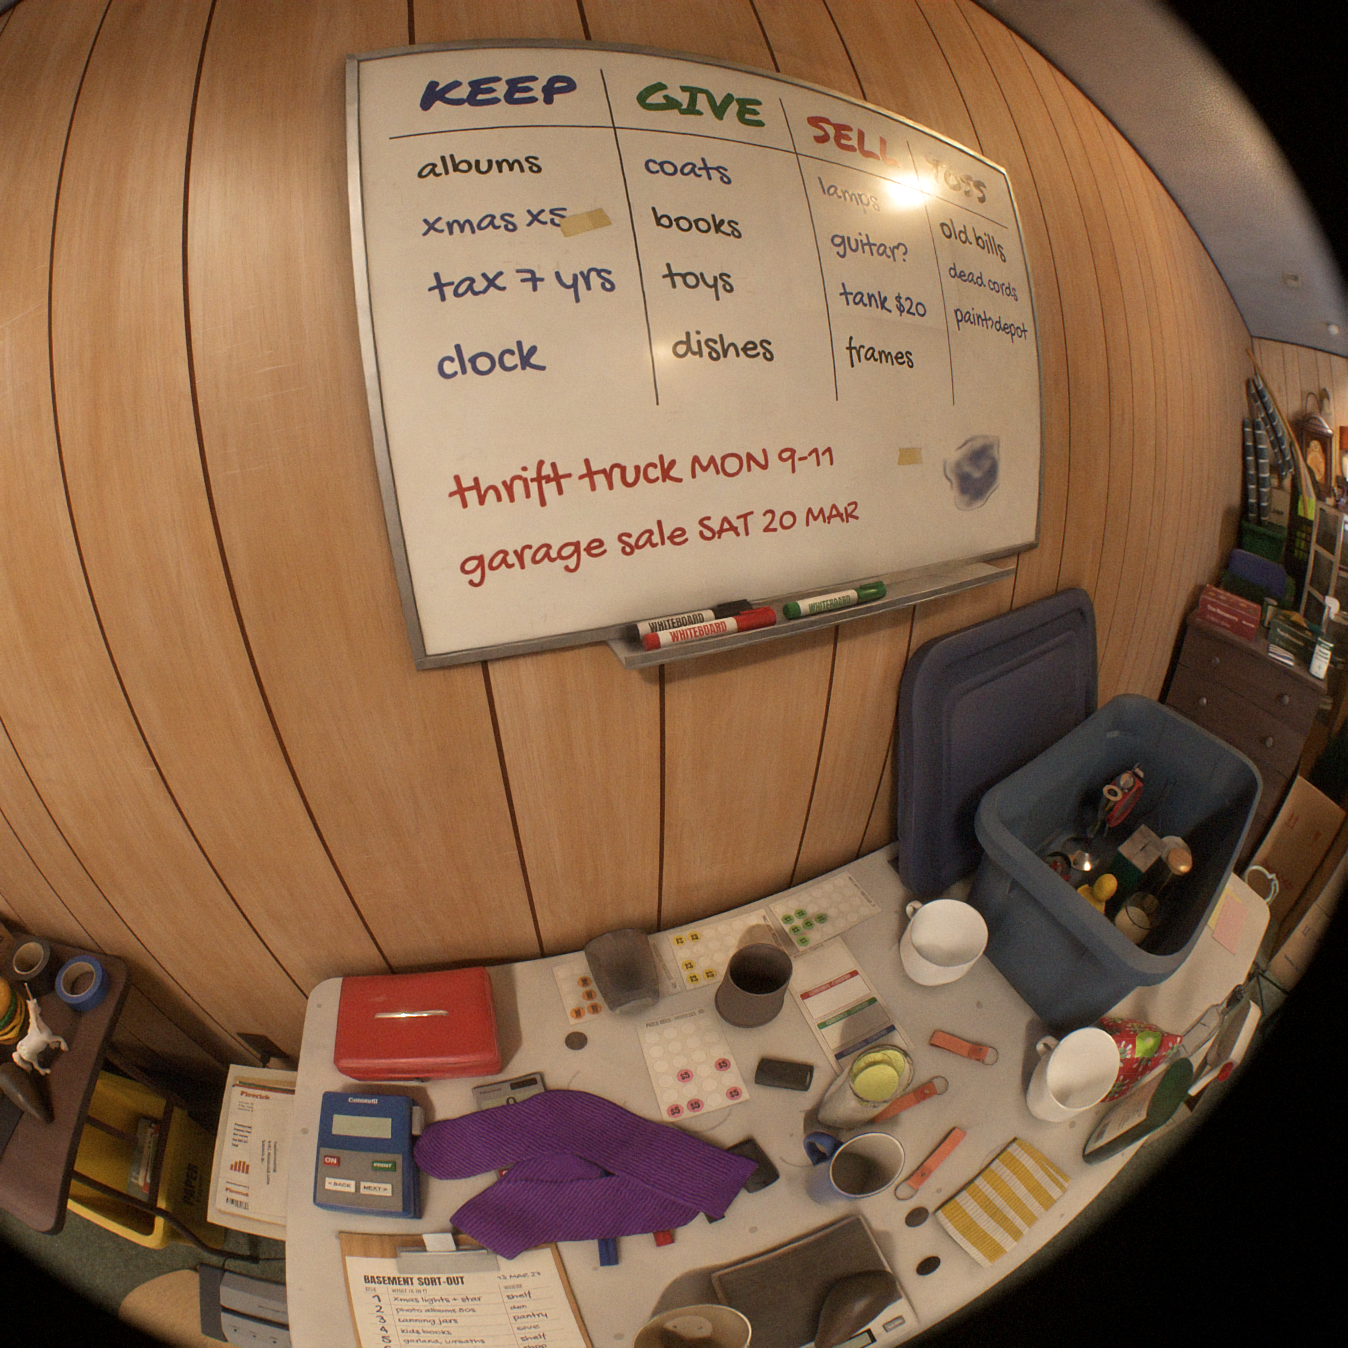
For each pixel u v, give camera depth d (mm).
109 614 423
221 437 402
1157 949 191
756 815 627
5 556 379
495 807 553
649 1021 497
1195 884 223
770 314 437
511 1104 389
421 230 372
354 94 313
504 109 344
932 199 415
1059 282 482
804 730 597
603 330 421
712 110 364
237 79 288
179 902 537
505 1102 394
